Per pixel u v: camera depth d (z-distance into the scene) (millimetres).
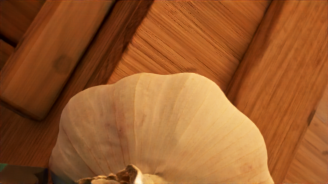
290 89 187
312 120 208
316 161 210
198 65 180
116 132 116
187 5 177
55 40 200
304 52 190
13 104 194
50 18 199
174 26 174
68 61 203
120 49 168
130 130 115
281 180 186
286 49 186
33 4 313
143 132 115
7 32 306
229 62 186
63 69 202
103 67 171
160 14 172
